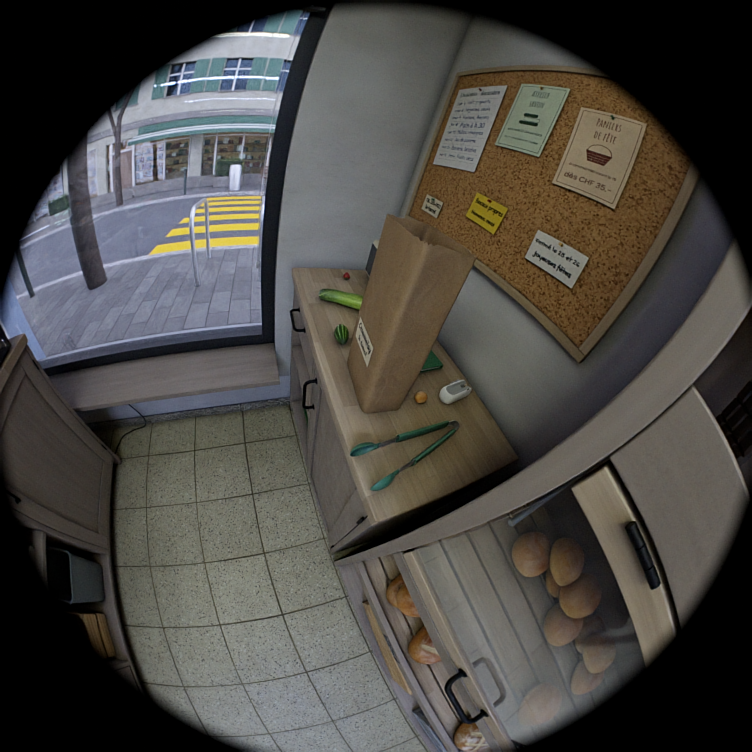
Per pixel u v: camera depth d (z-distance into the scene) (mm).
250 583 811
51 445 393
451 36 258
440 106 498
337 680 596
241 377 997
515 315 510
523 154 351
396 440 457
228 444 1216
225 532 924
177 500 925
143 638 412
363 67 356
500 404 584
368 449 434
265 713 386
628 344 293
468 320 646
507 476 575
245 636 636
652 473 69
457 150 504
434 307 339
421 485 420
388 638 457
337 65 334
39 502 258
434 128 560
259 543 947
